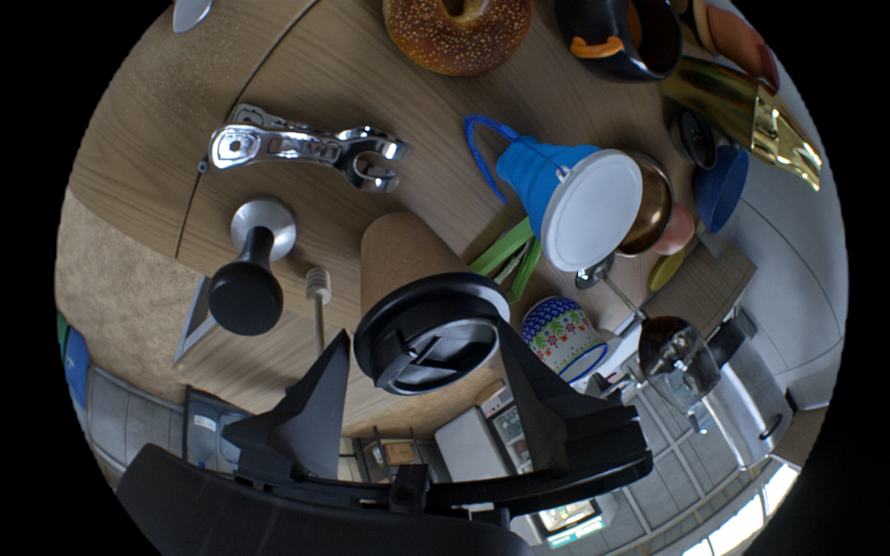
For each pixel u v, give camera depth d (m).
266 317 0.126
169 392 1.253
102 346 0.731
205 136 0.115
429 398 2.481
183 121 0.099
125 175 0.087
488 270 0.266
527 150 0.188
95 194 0.069
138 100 0.062
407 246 0.168
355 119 0.155
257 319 0.124
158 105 0.078
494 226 0.258
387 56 0.133
